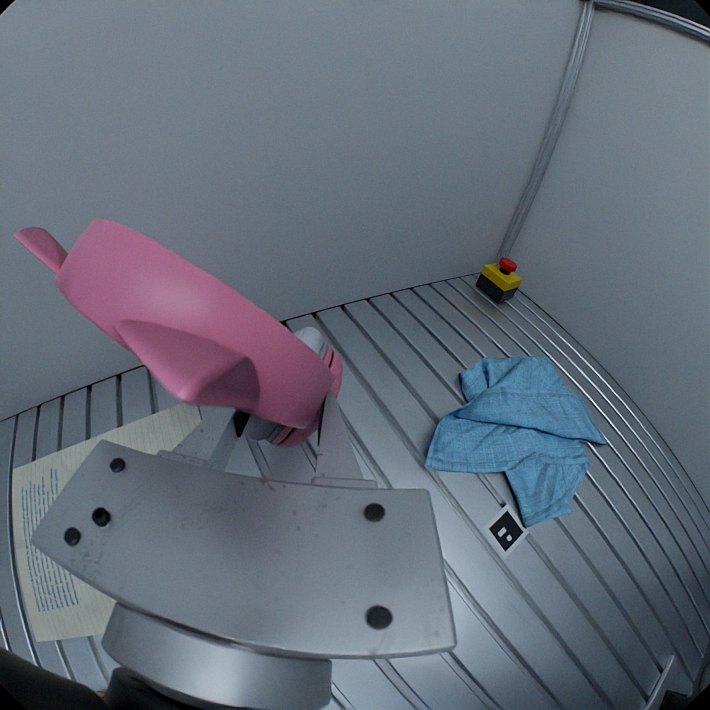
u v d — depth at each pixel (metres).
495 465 0.277
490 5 0.145
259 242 0.288
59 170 0.112
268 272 0.324
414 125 0.267
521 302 0.557
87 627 0.088
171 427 0.256
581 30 0.171
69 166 0.117
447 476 0.270
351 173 0.283
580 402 0.364
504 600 0.176
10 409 0.183
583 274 0.441
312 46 0.153
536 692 0.093
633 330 0.373
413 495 0.079
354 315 0.426
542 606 0.165
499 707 0.091
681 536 0.185
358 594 0.050
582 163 0.349
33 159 0.088
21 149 0.074
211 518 0.063
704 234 0.192
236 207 0.244
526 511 0.234
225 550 0.056
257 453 0.270
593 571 0.189
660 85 0.131
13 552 0.093
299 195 0.272
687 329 0.267
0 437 0.162
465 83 0.240
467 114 0.280
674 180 0.206
